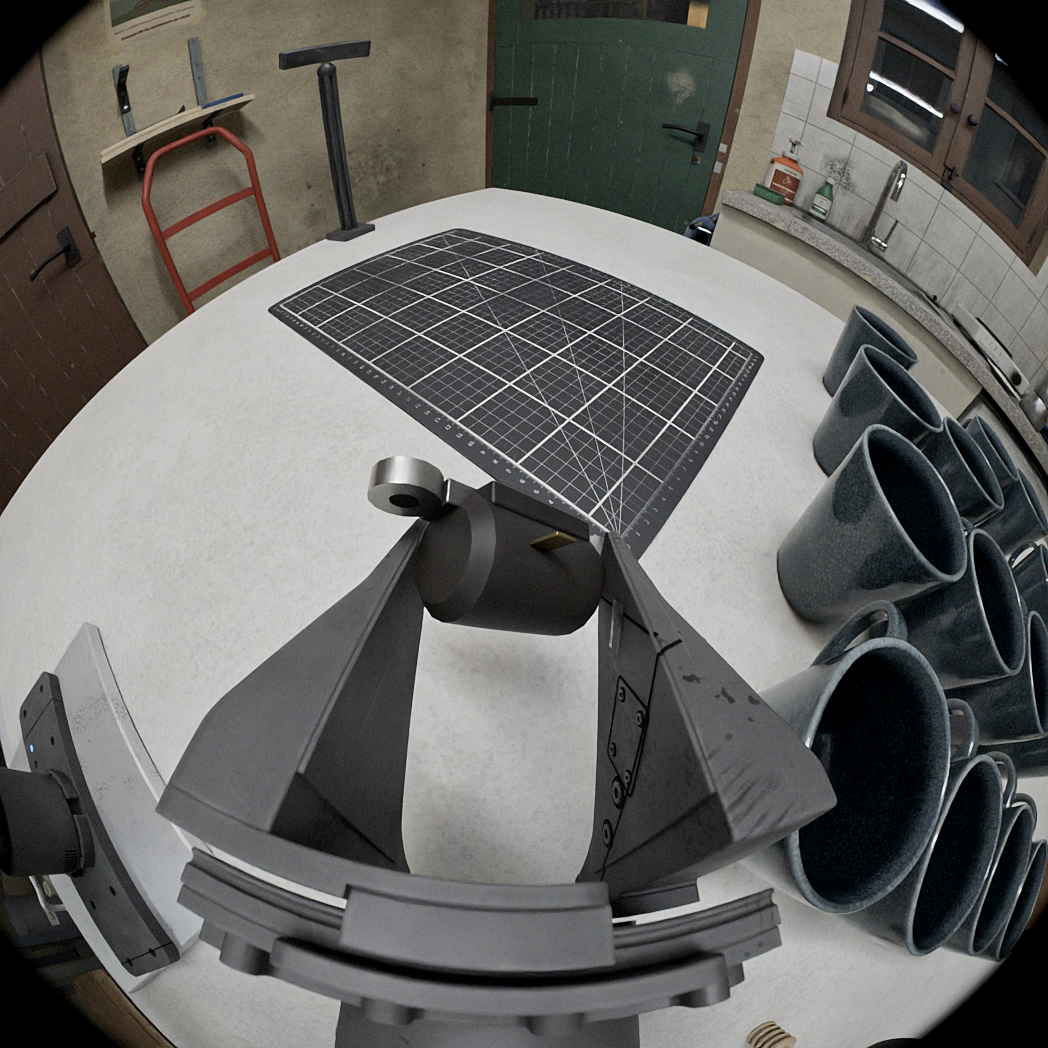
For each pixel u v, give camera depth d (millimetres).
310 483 203
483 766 134
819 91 305
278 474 206
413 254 381
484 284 330
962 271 358
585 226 473
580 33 511
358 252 401
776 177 562
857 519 113
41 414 442
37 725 73
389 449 217
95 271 385
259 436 223
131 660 134
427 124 1012
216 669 143
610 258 396
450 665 156
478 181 1256
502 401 238
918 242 429
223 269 862
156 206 506
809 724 62
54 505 183
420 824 118
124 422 237
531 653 160
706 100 550
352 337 279
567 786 130
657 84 582
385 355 264
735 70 408
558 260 374
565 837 117
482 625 78
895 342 221
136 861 63
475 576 70
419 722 142
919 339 369
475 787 128
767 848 53
